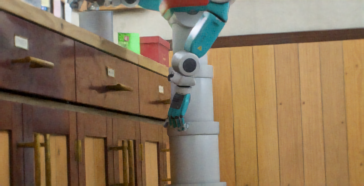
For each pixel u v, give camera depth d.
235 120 3.920
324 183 3.835
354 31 3.850
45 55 1.953
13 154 1.744
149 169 2.882
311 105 3.866
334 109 3.847
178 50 2.446
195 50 2.282
